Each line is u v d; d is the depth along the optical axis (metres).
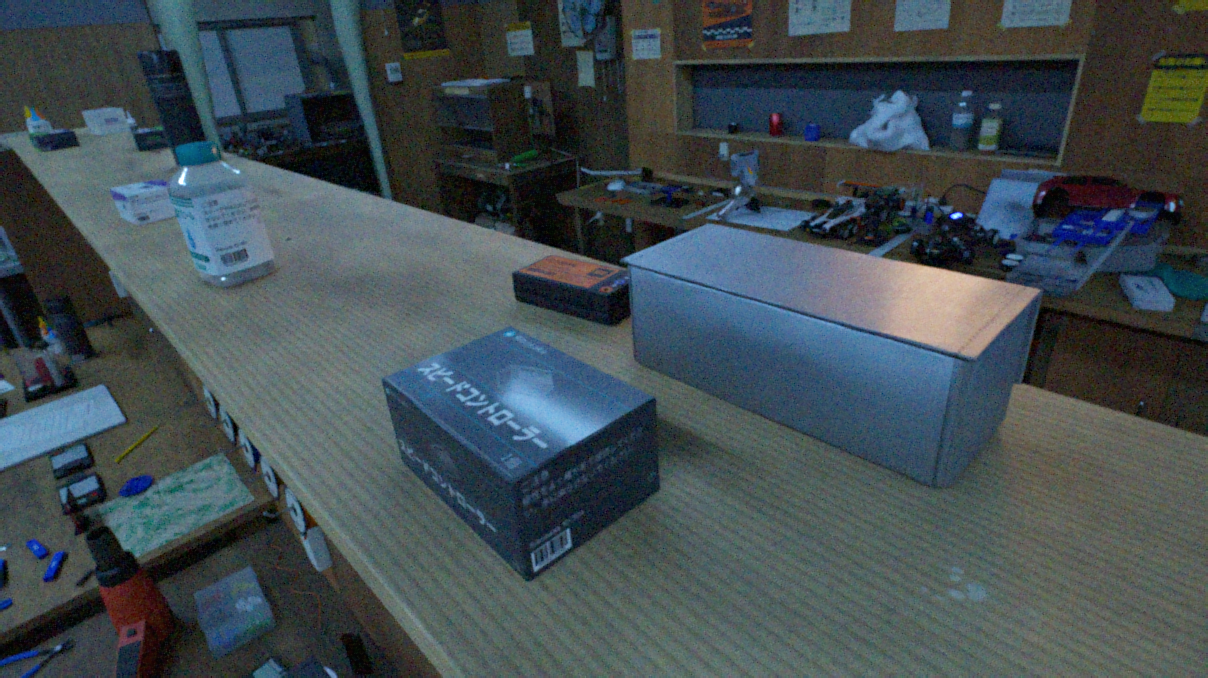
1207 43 2.008
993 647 0.210
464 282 0.551
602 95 4.187
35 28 3.213
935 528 0.258
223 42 5.980
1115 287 2.018
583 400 0.272
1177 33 2.049
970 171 2.624
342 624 1.075
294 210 0.837
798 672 0.207
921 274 0.319
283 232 0.743
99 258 2.237
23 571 1.189
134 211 0.820
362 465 0.325
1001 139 2.628
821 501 0.277
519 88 4.335
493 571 0.255
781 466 0.300
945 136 2.777
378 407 0.375
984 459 0.294
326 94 6.208
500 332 0.339
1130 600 0.222
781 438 0.320
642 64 3.669
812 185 3.159
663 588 0.242
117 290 2.187
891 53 2.687
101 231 0.813
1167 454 0.288
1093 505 0.263
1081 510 0.261
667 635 0.223
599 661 0.216
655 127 3.761
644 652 0.218
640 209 3.244
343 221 0.768
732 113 3.514
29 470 1.485
